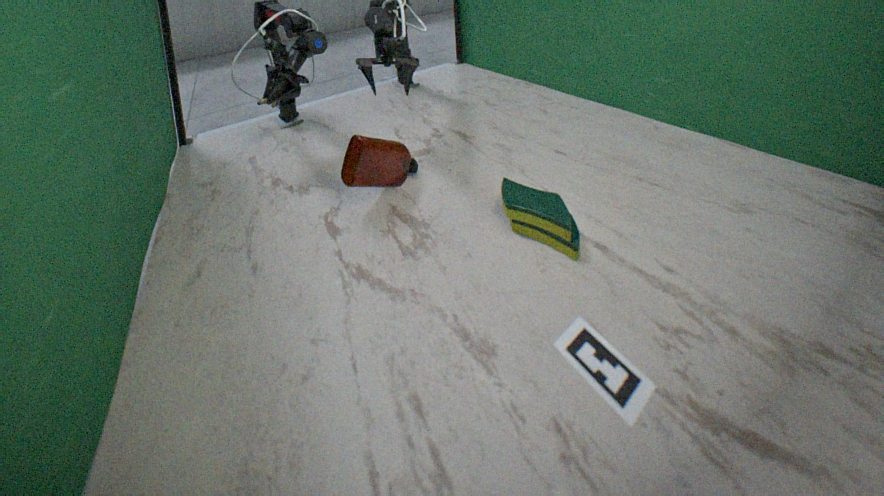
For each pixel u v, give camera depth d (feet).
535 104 2.648
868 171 1.492
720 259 1.204
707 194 1.522
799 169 1.625
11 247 0.657
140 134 1.626
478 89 3.089
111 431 0.891
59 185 0.839
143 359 1.061
